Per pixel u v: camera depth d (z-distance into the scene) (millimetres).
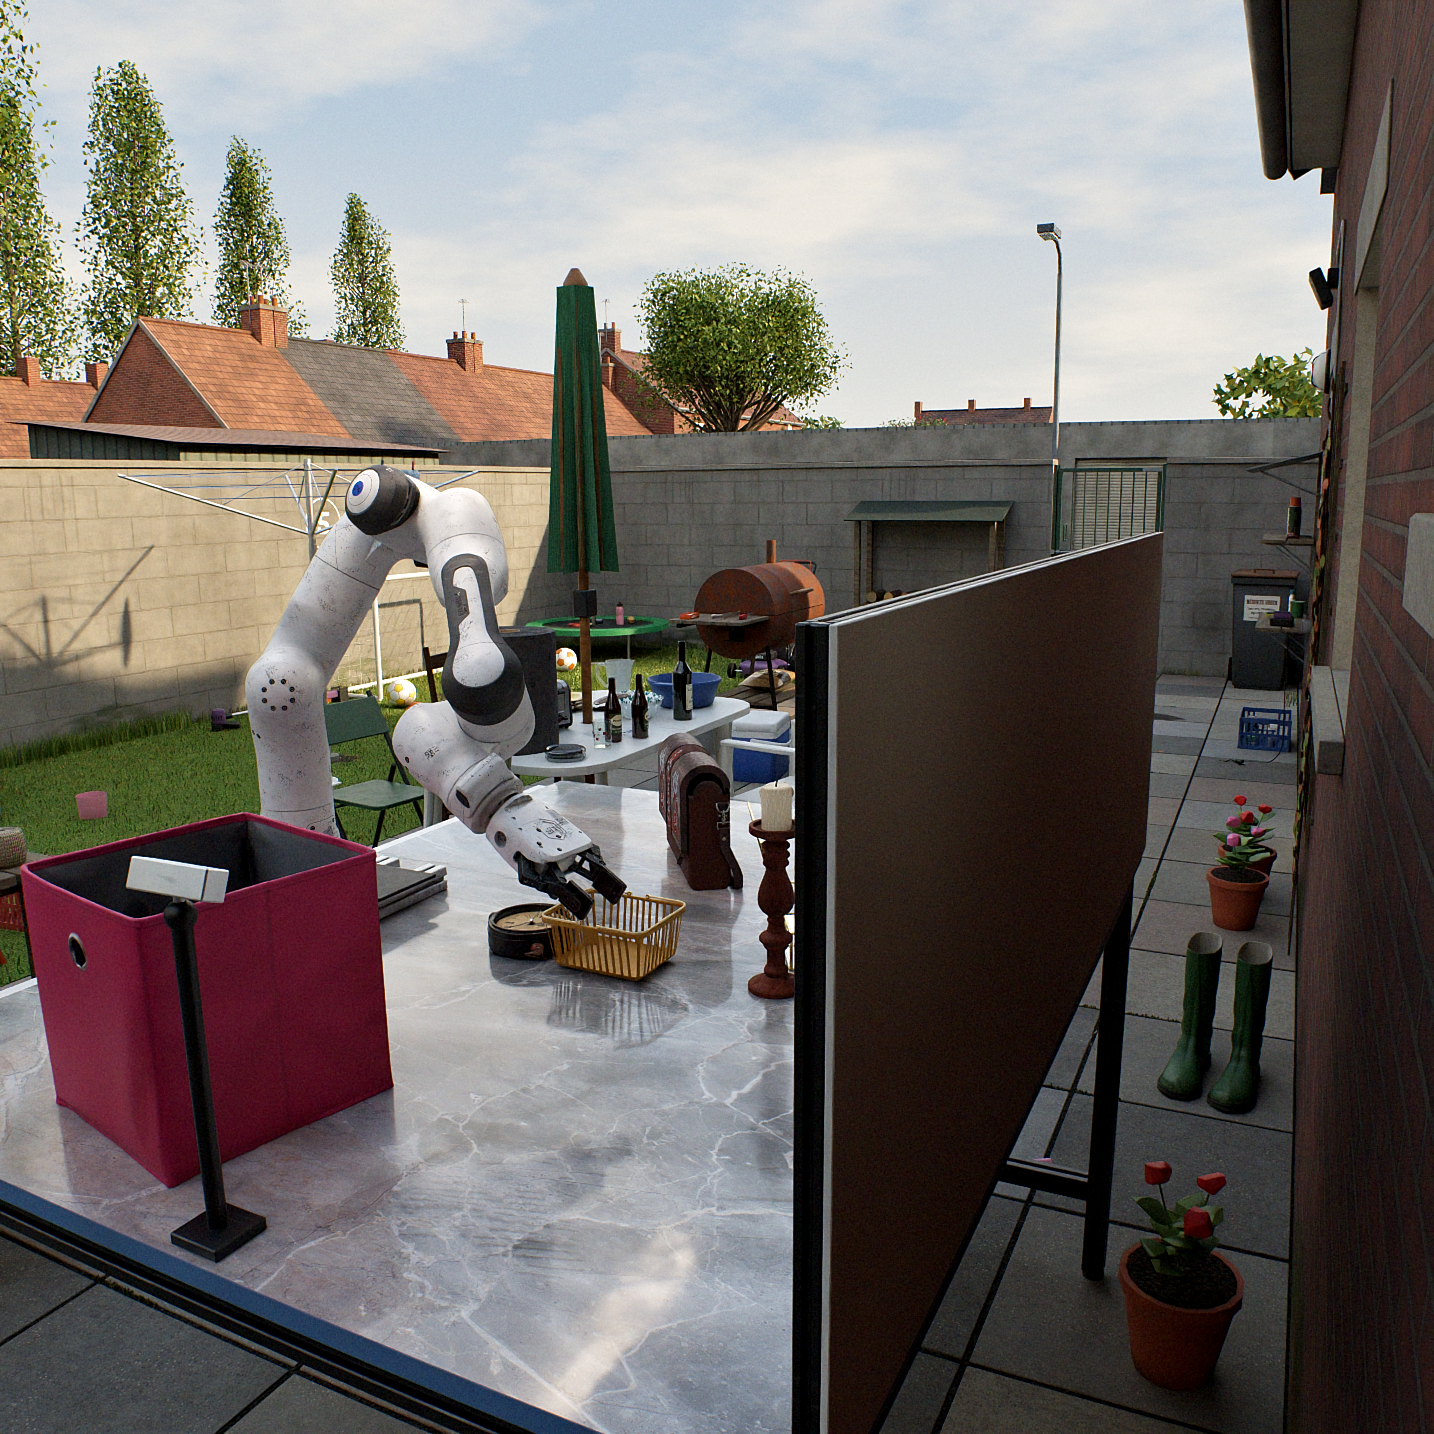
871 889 722
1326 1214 1643
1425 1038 885
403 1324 933
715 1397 855
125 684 7817
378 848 2242
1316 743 2394
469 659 1431
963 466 10597
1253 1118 2924
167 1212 1080
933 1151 915
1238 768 6666
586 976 1630
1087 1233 2315
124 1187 1119
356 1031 1272
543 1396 856
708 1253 1025
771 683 7570
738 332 35085
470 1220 1074
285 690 1684
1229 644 9871
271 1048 1194
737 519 11661
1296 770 6601
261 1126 1192
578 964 1664
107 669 7684
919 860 813
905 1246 863
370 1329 927
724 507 11700
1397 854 1200
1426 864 973
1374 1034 1259
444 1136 1219
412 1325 932
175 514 8073
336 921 1239
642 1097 1299
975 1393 2030
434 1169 1157
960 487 10642
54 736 7370
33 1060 1377
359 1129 1232
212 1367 2092
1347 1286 1249
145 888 976
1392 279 1820
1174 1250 1991
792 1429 745
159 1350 2132
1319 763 2303
